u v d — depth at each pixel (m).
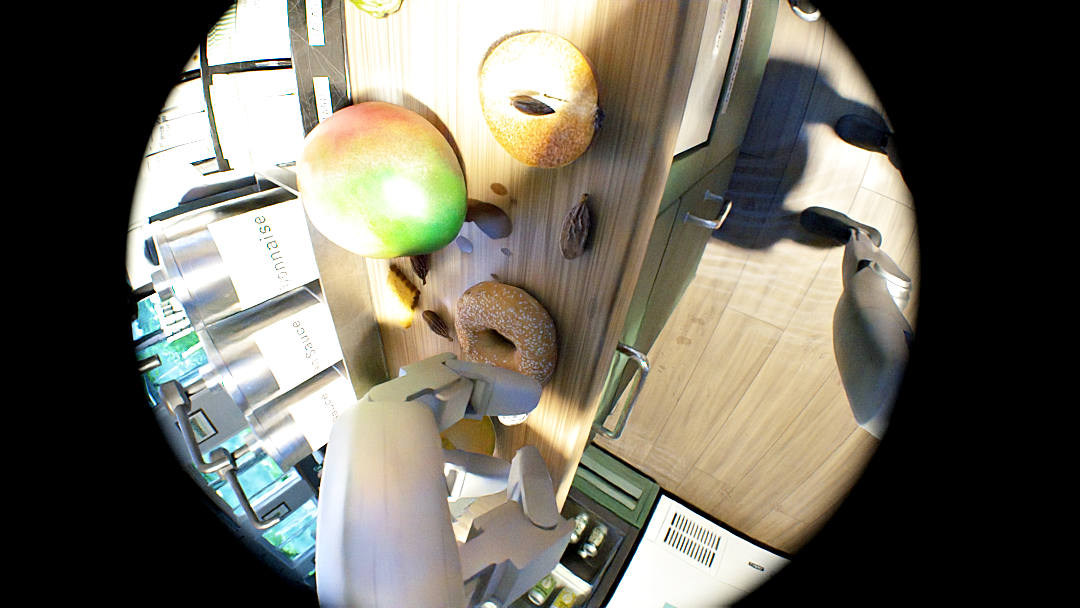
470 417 0.175
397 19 0.207
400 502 0.090
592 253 0.190
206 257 0.250
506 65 0.146
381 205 0.171
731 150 0.597
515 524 0.121
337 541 0.079
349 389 0.439
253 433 0.378
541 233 0.206
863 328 0.355
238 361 0.306
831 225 0.750
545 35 0.131
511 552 0.109
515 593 0.110
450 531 0.093
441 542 0.088
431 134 0.179
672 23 0.124
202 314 0.258
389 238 0.185
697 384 1.197
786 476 1.102
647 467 1.517
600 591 1.084
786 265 0.883
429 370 0.160
